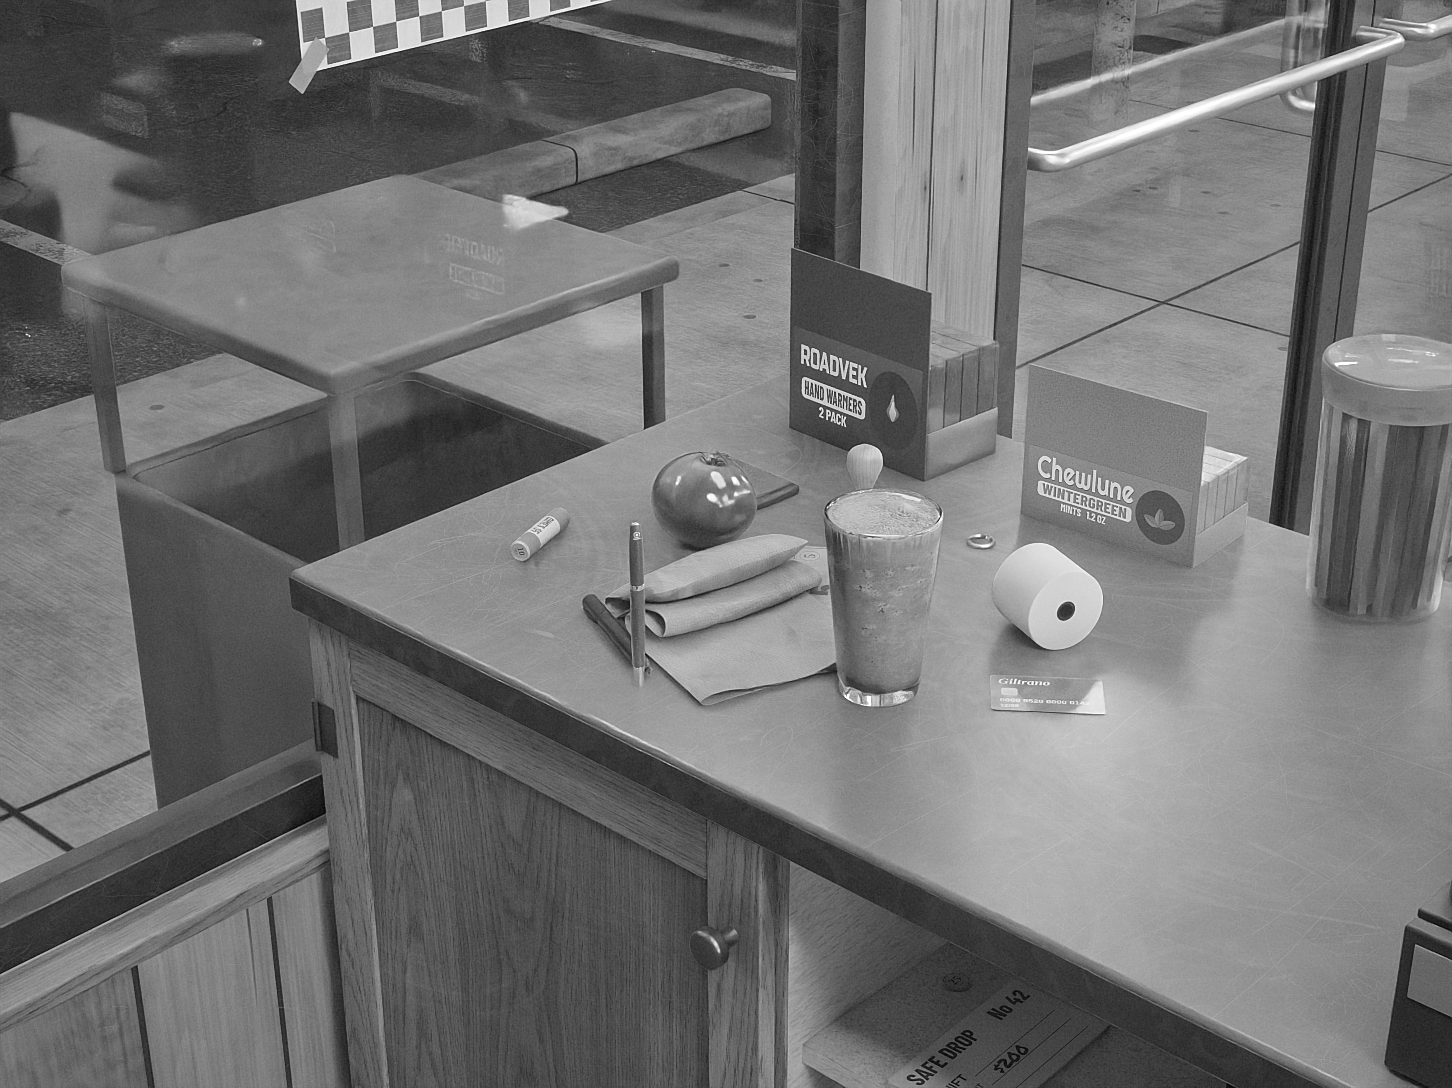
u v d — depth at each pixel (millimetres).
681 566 1826
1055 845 1538
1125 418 1913
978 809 1579
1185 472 1892
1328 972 1408
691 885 1699
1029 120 2556
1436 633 1814
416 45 1971
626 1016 1814
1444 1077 1291
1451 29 3214
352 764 1971
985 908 1472
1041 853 1529
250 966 2056
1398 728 1678
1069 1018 1746
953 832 1553
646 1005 1790
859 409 2119
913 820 1566
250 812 2061
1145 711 1702
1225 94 2831
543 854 1822
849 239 2459
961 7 2410
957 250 2535
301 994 2115
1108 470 1942
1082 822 1564
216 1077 2066
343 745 1971
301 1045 2135
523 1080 1953
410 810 1939
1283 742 1660
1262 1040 1348
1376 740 1663
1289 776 1617
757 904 1644
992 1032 1731
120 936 1955
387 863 1994
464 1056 2009
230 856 2059
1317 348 3364
